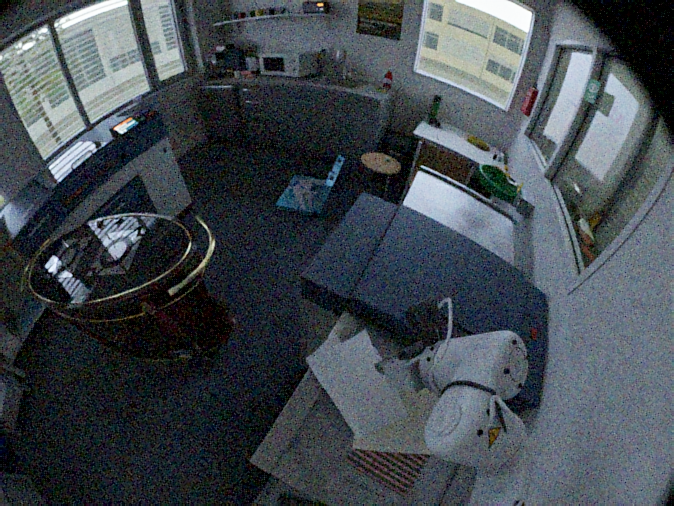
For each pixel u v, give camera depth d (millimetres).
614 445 162
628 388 181
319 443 544
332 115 1863
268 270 1856
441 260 679
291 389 1479
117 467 1237
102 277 856
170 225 955
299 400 580
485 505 176
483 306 608
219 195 2281
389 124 2025
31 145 1108
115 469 1229
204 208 2204
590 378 325
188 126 2452
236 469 1273
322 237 1986
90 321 936
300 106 1921
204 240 2017
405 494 471
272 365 1546
